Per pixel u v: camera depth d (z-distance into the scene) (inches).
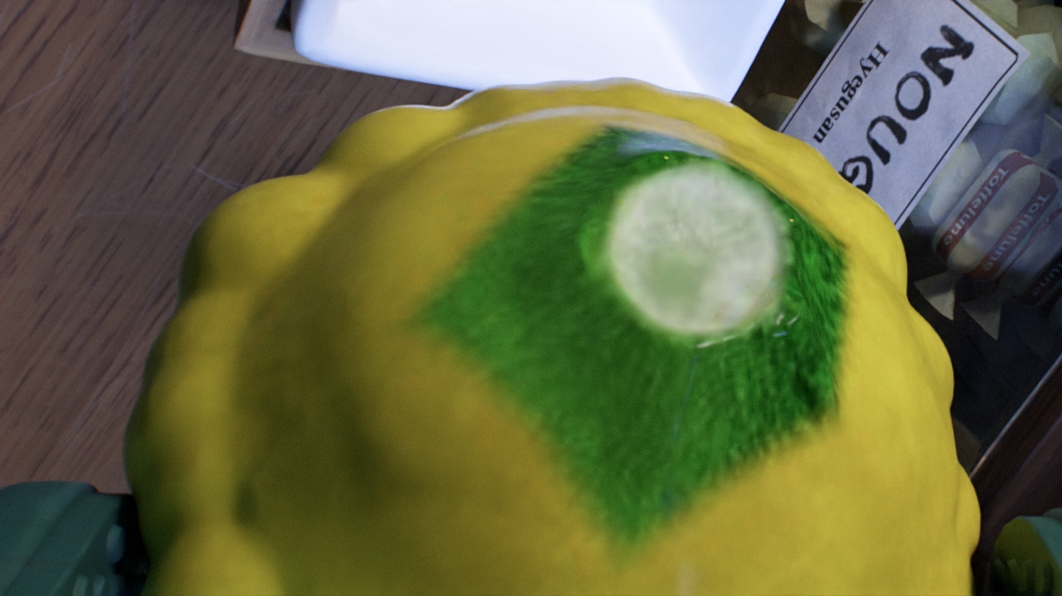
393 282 4.64
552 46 13.99
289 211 5.17
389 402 4.44
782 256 4.69
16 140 13.43
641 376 4.37
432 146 5.27
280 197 5.22
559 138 5.02
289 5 12.49
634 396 4.37
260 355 4.83
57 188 13.92
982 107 14.47
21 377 14.90
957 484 5.54
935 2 15.12
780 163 5.59
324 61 12.36
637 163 4.72
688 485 4.46
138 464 4.91
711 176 4.79
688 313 4.48
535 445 4.36
